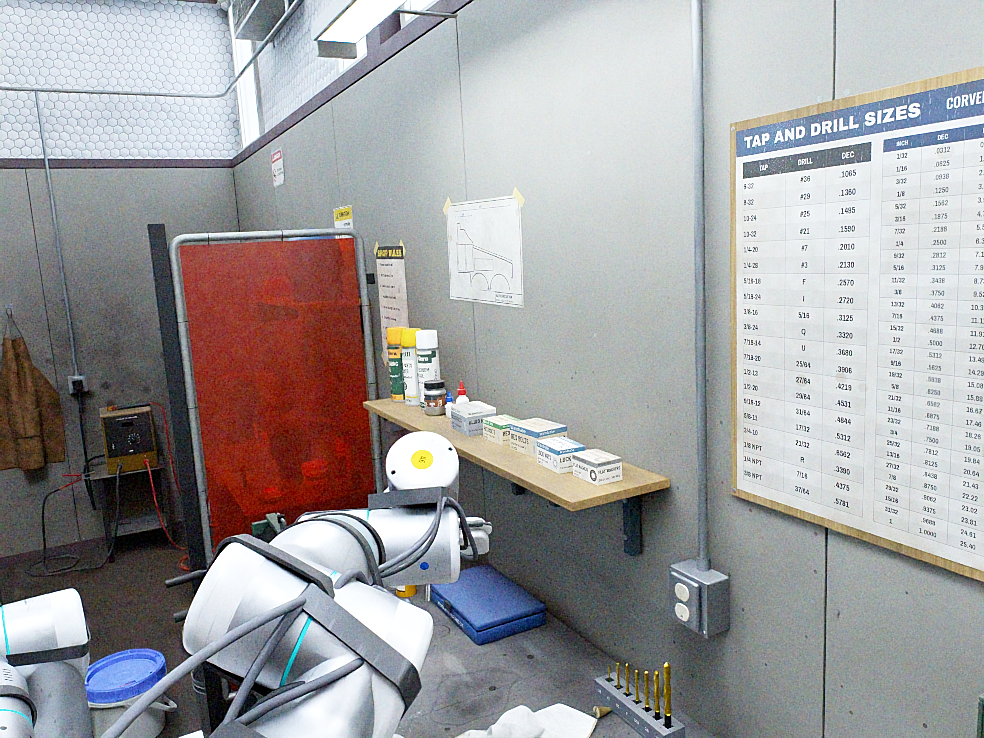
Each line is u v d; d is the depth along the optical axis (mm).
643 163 1431
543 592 1985
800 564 1215
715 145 1266
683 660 1507
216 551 601
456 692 1571
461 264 2177
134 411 4684
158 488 5126
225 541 601
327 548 693
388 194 2623
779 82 1138
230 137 5170
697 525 1421
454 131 2115
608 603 1720
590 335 1654
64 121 4707
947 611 1005
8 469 4702
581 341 1687
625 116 1461
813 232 1110
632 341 1526
